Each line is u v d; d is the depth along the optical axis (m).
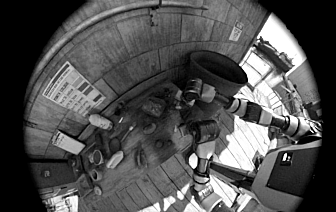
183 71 0.745
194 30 0.343
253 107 0.209
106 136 0.489
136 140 0.477
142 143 0.470
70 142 0.331
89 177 0.370
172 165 1.182
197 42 0.466
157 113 0.478
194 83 0.237
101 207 0.800
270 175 0.107
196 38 0.422
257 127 1.326
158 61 0.484
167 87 0.616
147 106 0.471
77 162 0.402
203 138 0.184
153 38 0.304
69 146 0.333
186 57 0.584
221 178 0.498
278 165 0.099
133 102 0.578
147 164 0.427
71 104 0.248
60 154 0.303
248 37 0.550
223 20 0.270
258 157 1.007
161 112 0.496
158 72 0.580
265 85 2.483
